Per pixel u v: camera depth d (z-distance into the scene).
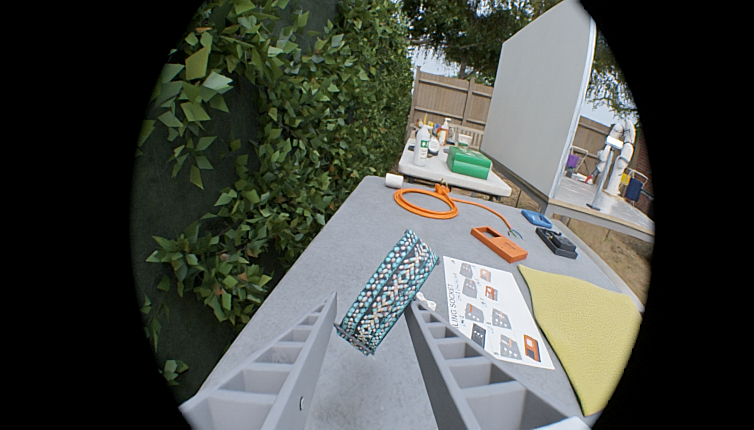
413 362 0.268
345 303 0.328
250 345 0.245
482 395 0.059
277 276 0.884
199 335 0.507
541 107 1.368
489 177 1.308
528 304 0.394
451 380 0.065
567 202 1.179
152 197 0.348
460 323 0.332
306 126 0.783
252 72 0.444
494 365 0.073
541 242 0.642
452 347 0.087
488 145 2.358
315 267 0.383
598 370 0.277
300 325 0.099
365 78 0.980
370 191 0.750
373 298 0.123
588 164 5.943
